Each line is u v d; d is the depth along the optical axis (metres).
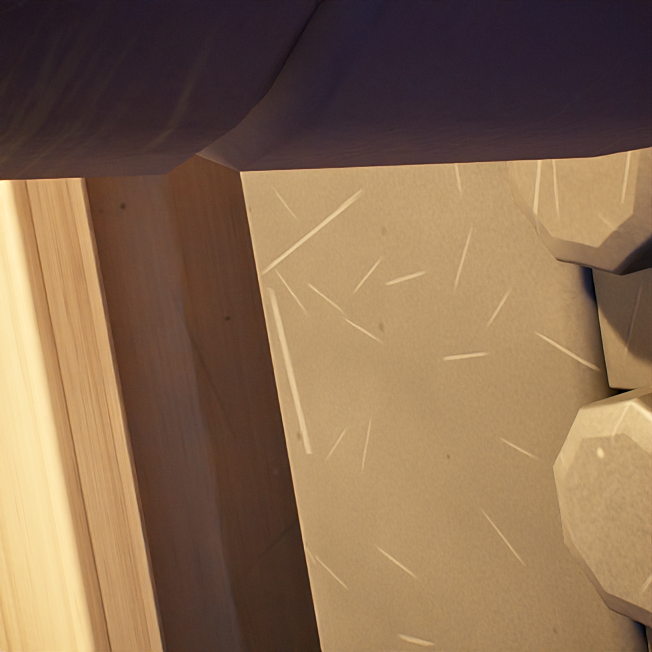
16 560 0.401
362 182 0.243
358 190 0.244
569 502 0.207
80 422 0.377
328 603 0.273
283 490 0.432
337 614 0.272
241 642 0.427
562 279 0.214
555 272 0.215
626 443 0.197
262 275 0.269
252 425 0.426
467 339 0.231
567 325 0.215
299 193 0.256
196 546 0.419
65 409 0.375
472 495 0.237
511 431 0.228
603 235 0.193
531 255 0.217
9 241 0.368
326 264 0.254
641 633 0.219
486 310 0.227
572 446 0.205
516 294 0.221
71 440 0.376
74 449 0.376
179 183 0.413
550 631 0.230
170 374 0.413
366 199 0.243
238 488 0.425
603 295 0.211
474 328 0.230
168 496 0.414
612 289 0.210
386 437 0.251
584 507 0.205
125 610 0.384
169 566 0.415
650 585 0.198
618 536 0.201
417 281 0.238
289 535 0.433
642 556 0.198
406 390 0.245
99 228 0.402
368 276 0.247
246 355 0.425
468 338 0.231
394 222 0.239
